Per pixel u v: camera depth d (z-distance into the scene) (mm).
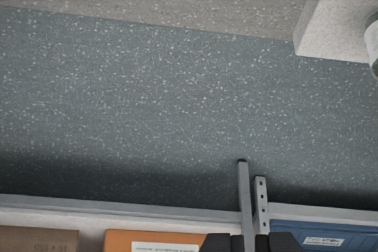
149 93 2028
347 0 652
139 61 1918
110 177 2379
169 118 2124
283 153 2287
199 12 1777
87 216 2108
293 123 2158
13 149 2235
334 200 2532
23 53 1884
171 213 2144
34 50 1875
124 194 2468
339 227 2365
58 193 2452
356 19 672
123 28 1816
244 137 2211
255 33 1841
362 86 2024
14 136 2180
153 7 1760
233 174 2381
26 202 2073
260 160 2317
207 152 2273
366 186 2460
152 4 1751
